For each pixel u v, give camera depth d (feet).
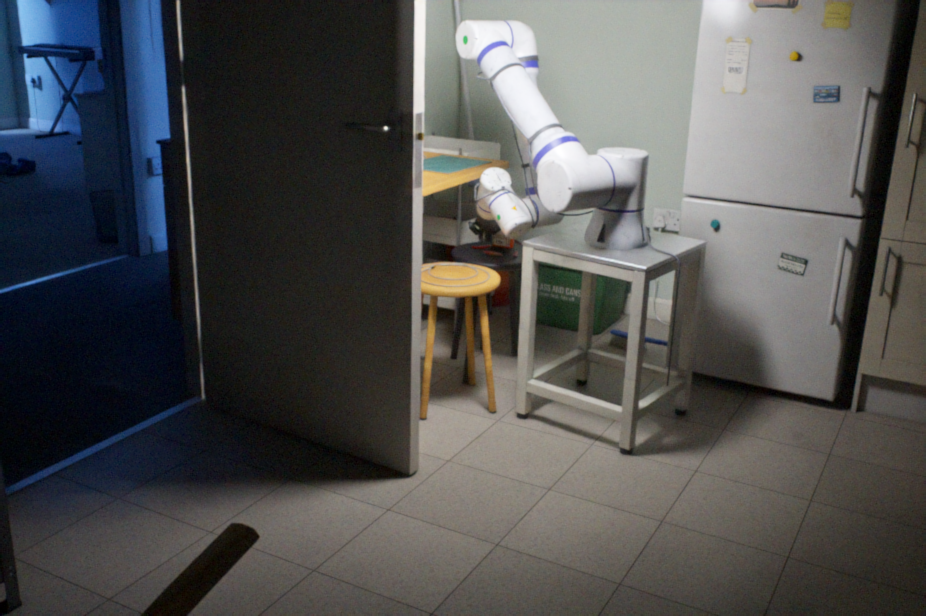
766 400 11.022
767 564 7.848
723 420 10.473
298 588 7.360
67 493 8.611
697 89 10.500
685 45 12.464
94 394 10.661
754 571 7.748
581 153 9.224
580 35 13.104
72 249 16.261
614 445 9.824
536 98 9.560
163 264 15.563
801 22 9.816
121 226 15.856
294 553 7.809
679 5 12.366
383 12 7.891
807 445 9.947
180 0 9.313
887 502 8.869
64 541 7.881
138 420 10.068
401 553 7.852
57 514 8.272
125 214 15.763
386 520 8.328
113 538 7.943
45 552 7.724
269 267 9.365
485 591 7.390
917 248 9.950
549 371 10.548
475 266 10.646
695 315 10.185
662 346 12.606
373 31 7.993
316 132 8.606
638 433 10.106
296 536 8.049
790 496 8.924
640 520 8.445
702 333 11.221
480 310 10.189
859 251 10.343
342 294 8.934
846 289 10.306
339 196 8.650
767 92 10.157
